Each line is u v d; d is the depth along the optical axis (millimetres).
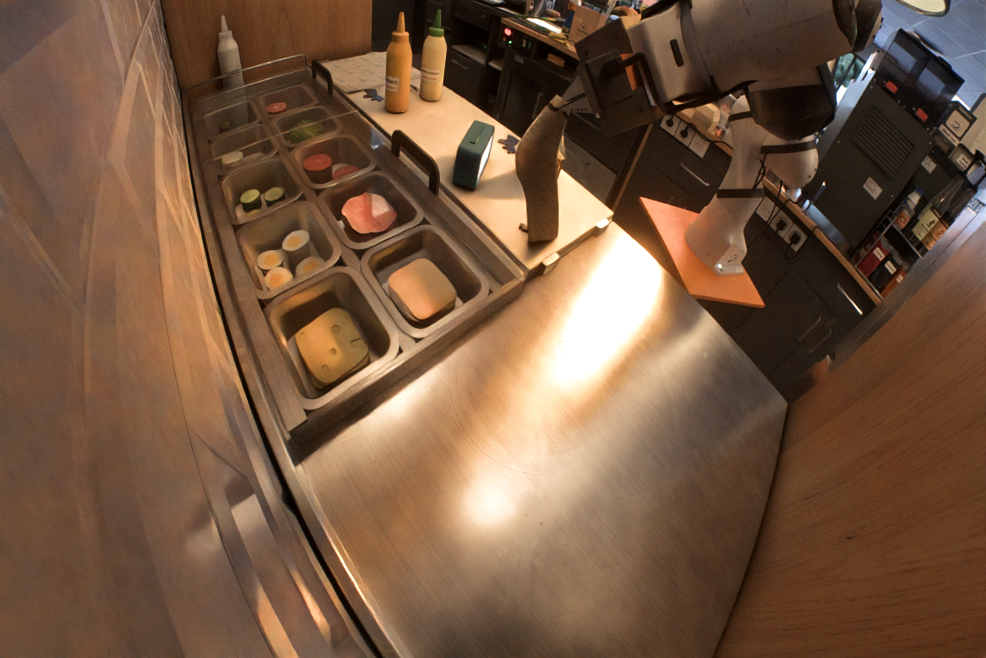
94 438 54
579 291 553
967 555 79
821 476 303
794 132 245
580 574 311
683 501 371
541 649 264
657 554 330
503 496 351
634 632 277
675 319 562
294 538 204
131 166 143
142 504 60
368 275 495
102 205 98
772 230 1202
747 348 1482
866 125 733
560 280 559
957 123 471
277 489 249
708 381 493
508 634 270
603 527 344
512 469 370
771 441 443
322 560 249
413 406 393
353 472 337
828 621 165
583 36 1527
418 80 922
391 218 598
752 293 786
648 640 272
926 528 122
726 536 346
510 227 581
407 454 360
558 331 496
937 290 221
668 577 314
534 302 520
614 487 374
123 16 163
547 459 383
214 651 54
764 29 166
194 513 87
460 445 377
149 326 114
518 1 1754
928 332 216
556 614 285
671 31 218
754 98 266
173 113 437
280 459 273
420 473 351
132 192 140
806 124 228
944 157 546
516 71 2033
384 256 540
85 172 80
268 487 211
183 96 647
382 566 289
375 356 491
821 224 1081
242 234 500
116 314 84
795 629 193
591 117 1718
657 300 580
